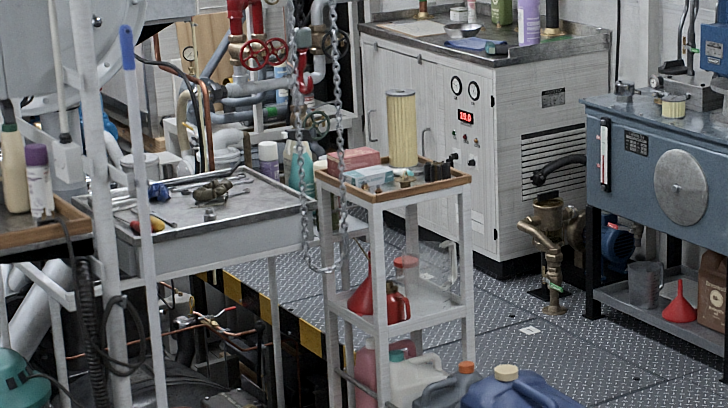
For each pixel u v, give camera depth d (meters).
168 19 4.915
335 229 4.004
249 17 5.833
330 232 3.908
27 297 4.361
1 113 3.582
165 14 4.843
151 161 5.925
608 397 4.354
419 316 3.876
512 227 5.261
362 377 4.008
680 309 4.709
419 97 5.517
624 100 4.712
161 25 4.918
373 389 3.981
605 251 5.131
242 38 5.650
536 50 5.128
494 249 5.272
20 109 3.706
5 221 3.351
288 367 5.412
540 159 5.264
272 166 4.223
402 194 3.677
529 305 5.106
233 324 5.872
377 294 3.707
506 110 5.119
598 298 4.918
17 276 4.562
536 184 5.253
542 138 5.243
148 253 3.199
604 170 4.729
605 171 4.725
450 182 3.761
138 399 4.473
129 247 3.651
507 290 5.256
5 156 3.374
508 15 5.686
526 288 5.273
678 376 4.497
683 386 4.425
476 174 5.278
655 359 4.627
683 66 4.843
